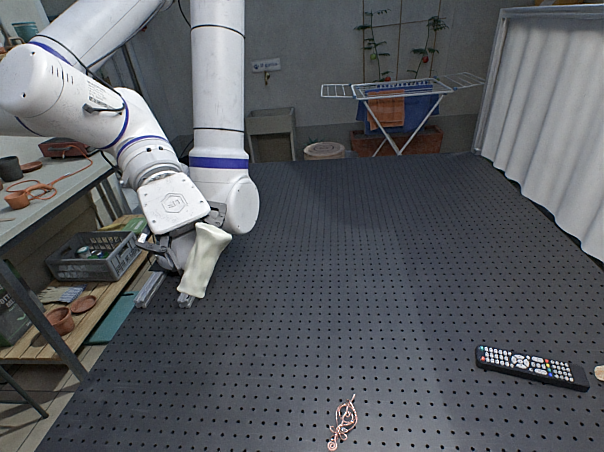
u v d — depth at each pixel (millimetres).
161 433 629
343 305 862
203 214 544
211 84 781
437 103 2277
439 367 690
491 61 1412
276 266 1025
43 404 1540
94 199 2399
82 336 1580
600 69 895
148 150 553
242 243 1151
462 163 1544
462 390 645
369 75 3253
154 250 521
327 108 3459
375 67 3209
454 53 3094
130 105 560
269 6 2994
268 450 587
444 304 833
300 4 2968
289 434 606
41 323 1354
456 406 620
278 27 3081
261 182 1576
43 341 1575
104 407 685
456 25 2970
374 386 668
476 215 1162
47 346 1547
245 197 865
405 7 2924
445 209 1215
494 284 875
